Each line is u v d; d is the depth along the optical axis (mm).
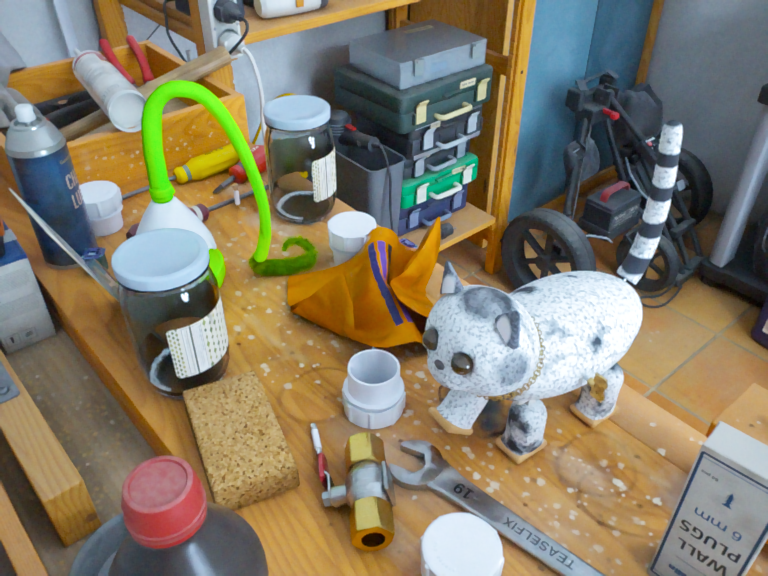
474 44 1744
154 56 1094
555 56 2070
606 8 2155
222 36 1158
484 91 1814
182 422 581
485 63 1865
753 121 2254
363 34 2062
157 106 588
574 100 2009
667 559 456
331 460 551
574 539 497
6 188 885
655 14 2326
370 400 560
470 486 523
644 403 600
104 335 666
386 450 559
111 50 1058
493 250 2126
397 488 530
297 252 776
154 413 589
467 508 509
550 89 2132
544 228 1901
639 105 2063
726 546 415
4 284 672
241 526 340
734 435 398
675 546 445
